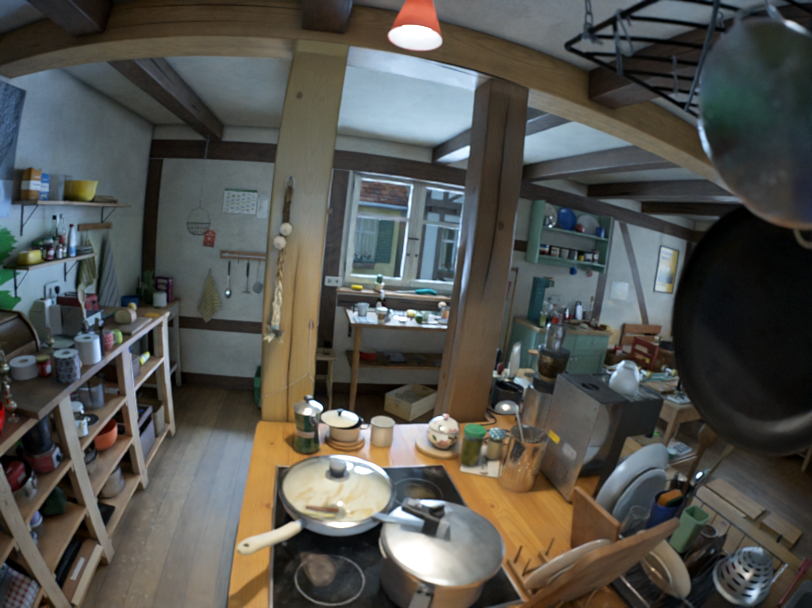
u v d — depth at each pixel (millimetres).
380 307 3307
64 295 1658
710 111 265
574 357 3720
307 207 1220
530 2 957
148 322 2054
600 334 3717
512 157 1365
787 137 200
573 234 3919
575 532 774
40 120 1293
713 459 2712
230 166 3092
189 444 2436
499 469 1188
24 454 925
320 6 932
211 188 3091
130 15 916
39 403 909
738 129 245
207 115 2460
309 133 1171
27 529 711
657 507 695
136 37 948
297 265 1250
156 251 3076
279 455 1128
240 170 3120
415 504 680
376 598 641
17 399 876
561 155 2904
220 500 1954
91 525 1175
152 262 3083
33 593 601
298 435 1161
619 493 800
